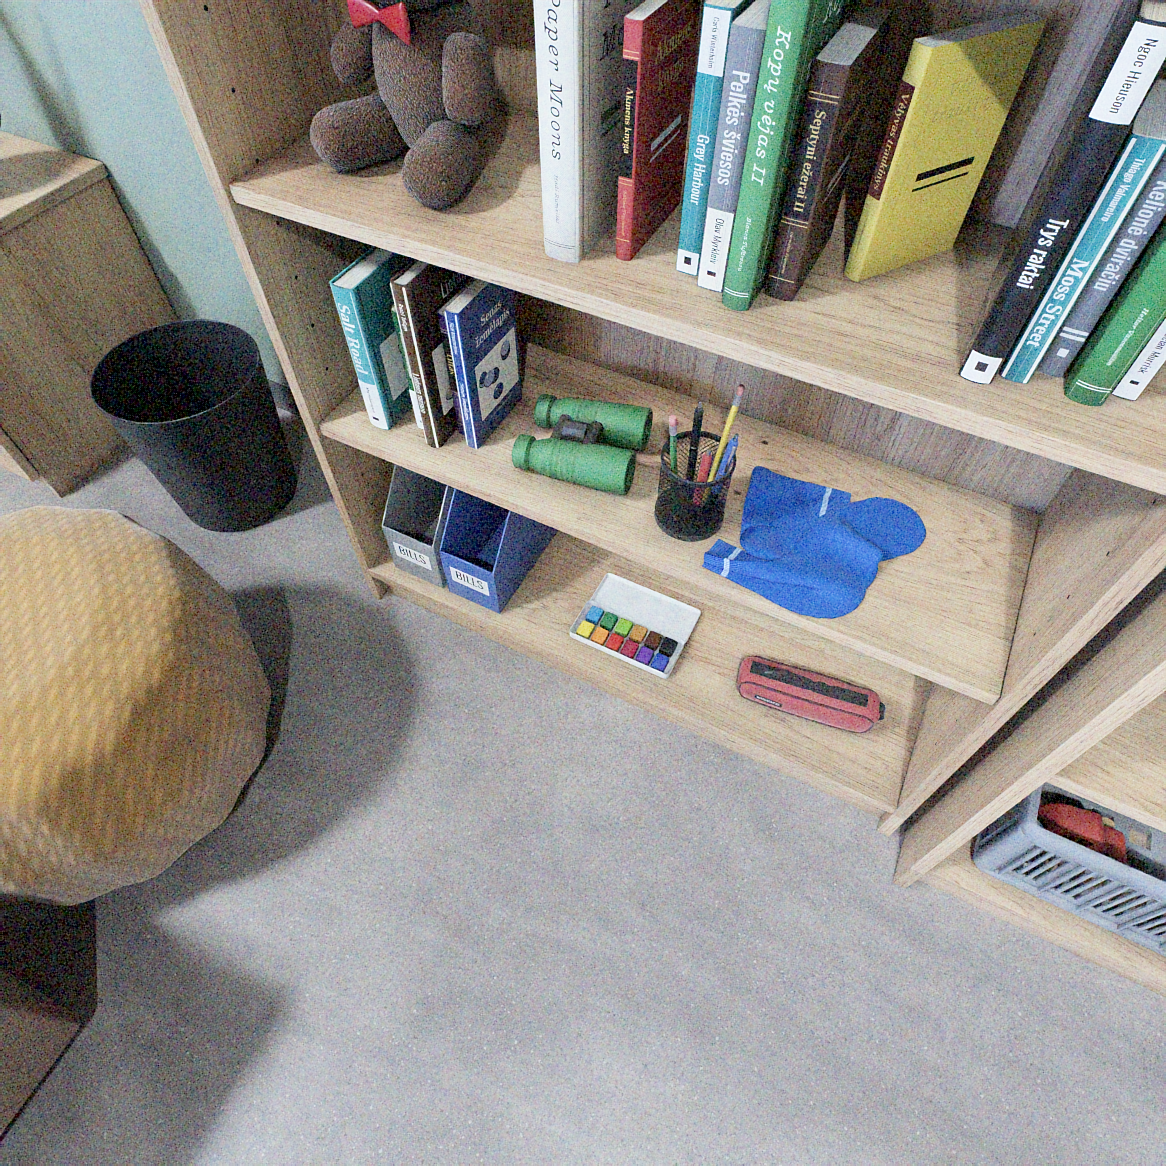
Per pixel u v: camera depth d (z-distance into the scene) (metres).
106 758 0.822
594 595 1.210
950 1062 0.922
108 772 0.832
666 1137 0.878
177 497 1.326
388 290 0.879
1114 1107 0.896
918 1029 0.942
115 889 1.034
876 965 0.984
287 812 1.097
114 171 1.286
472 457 0.960
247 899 1.028
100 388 1.228
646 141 0.603
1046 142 0.645
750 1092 0.903
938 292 0.642
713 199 0.584
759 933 1.005
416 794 1.114
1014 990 0.967
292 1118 0.887
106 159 1.273
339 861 1.057
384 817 1.094
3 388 1.280
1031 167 0.663
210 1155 0.866
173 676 0.875
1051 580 0.762
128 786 0.860
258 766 1.138
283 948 0.992
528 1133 0.879
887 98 0.675
